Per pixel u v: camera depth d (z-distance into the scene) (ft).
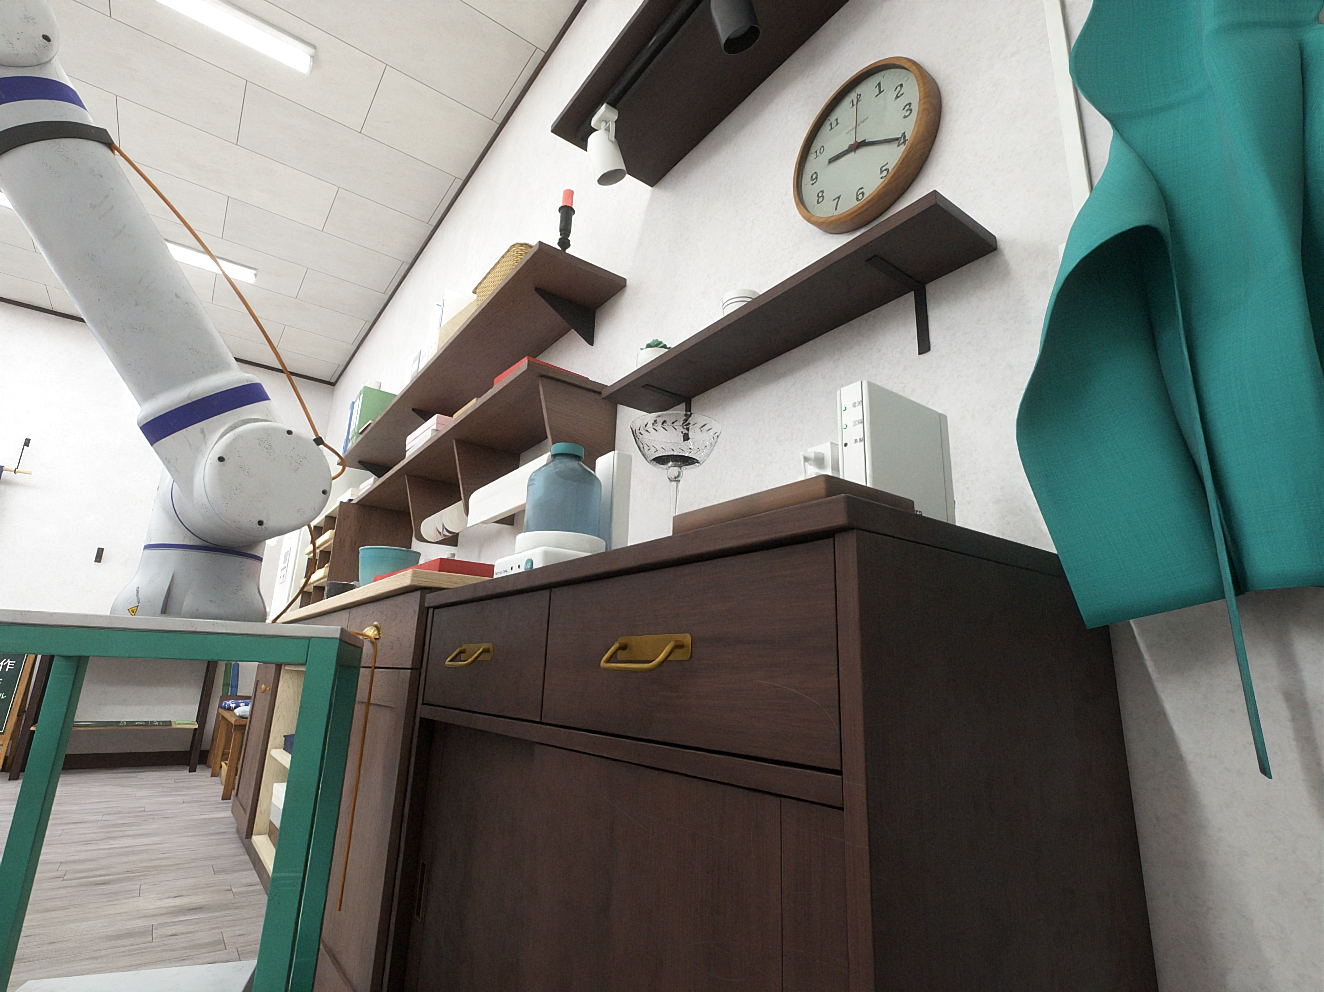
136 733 15.191
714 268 4.793
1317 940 1.846
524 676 2.863
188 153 10.696
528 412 5.926
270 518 2.941
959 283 3.140
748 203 4.603
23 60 2.576
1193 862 2.087
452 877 3.278
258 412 3.019
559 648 2.658
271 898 2.645
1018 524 2.714
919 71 3.402
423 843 3.666
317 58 8.943
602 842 2.199
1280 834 1.942
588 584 2.564
